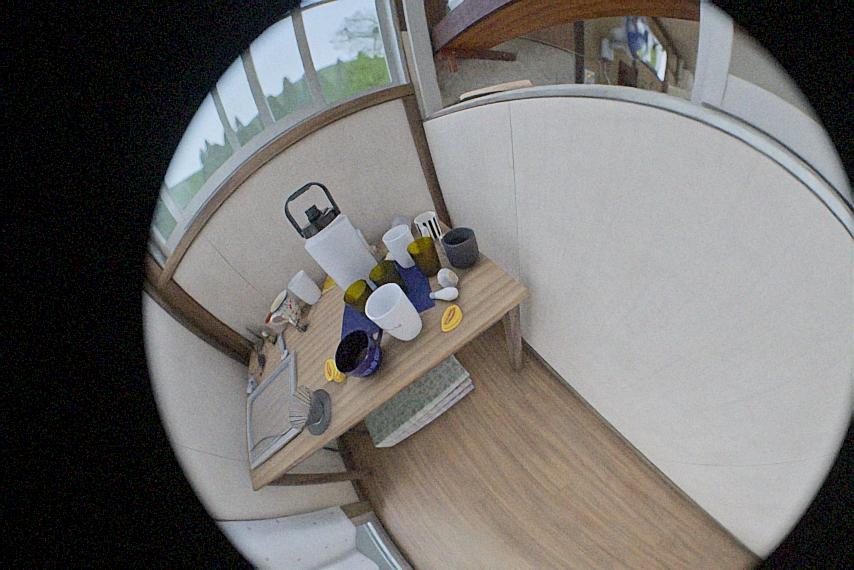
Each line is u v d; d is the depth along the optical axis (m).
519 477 0.688
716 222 0.138
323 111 0.258
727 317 0.172
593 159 0.226
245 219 0.243
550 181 0.318
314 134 0.285
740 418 0.175
